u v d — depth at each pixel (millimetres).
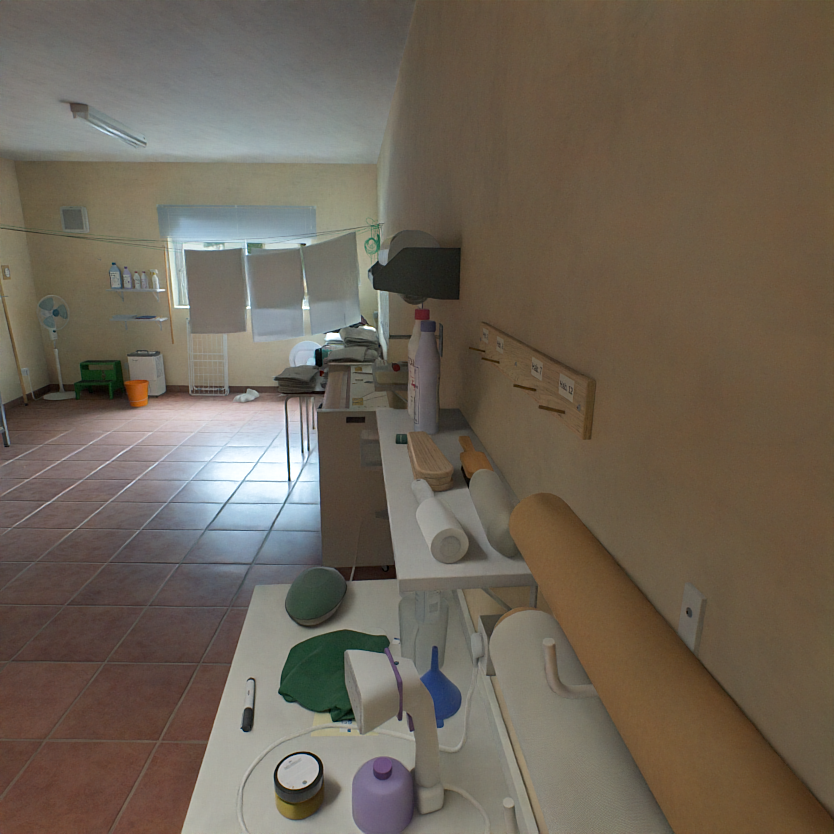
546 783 495
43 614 2895
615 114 594
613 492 614
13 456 5096
